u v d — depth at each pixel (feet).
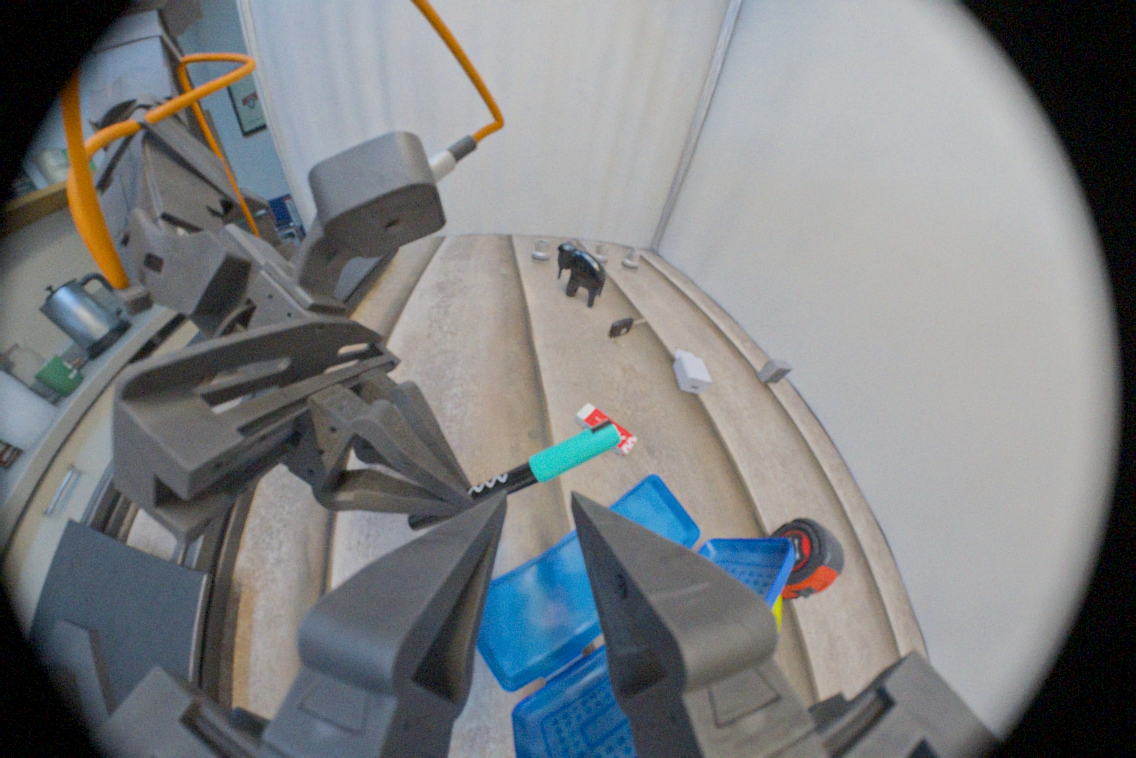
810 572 0.336
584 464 0.683
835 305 0.786
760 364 1.190
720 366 1.091
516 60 0.830
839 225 0.633
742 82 0.700
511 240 1.915
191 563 0.190
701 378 0.866
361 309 1.057
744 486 0.672
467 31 0.611
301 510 0.457
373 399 0.330
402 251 1.627
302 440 0.197
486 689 0.301
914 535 0.367
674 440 0.768
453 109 1.057
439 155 0.216
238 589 0.270
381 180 0.165
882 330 0.570
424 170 0.181
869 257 0.547
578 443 0.364
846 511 0.601
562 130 1.326
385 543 0.469
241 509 0.376
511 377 0.862
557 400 0.820
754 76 0.608
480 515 0.224
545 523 0.565
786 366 0.973
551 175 1.642
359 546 0.447
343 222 0.177
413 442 0.286
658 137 1.360
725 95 0.872
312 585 0.354
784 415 0.932
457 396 0.781
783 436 0.840
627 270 1.725
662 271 1.909
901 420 0.503
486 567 0.208
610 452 0.716
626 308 1.305
